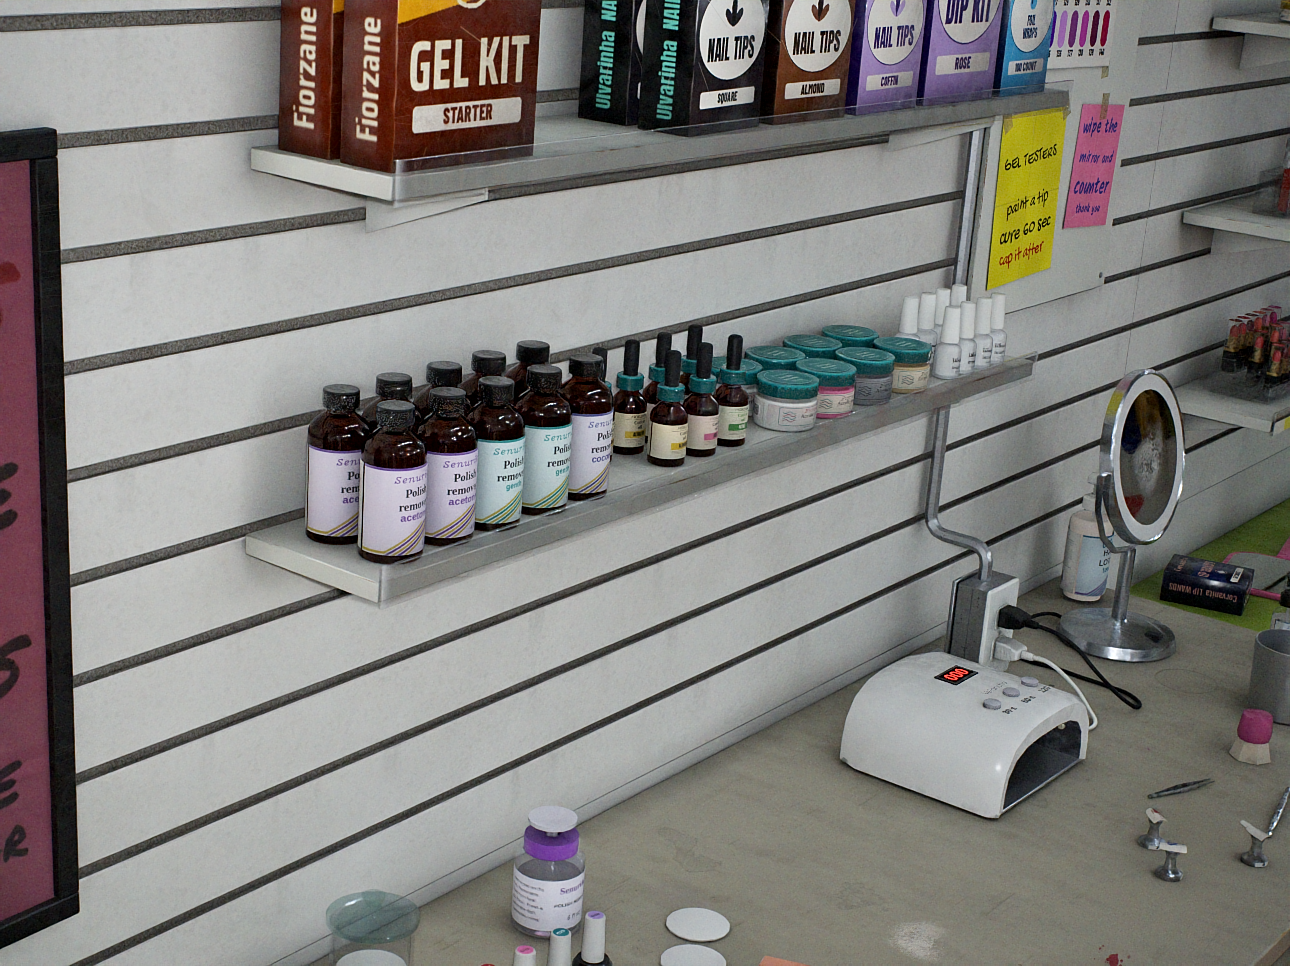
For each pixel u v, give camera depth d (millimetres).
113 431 1455
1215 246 2969
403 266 1649
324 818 1735
